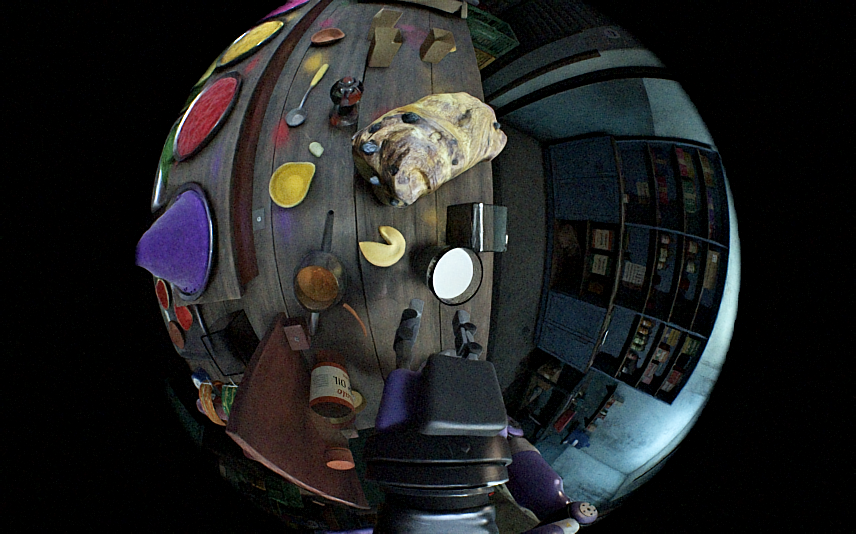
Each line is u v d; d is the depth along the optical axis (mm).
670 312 622
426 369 72
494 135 200
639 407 735
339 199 249
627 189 1038
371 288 298
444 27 215
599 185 1086
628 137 753
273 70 91
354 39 154
